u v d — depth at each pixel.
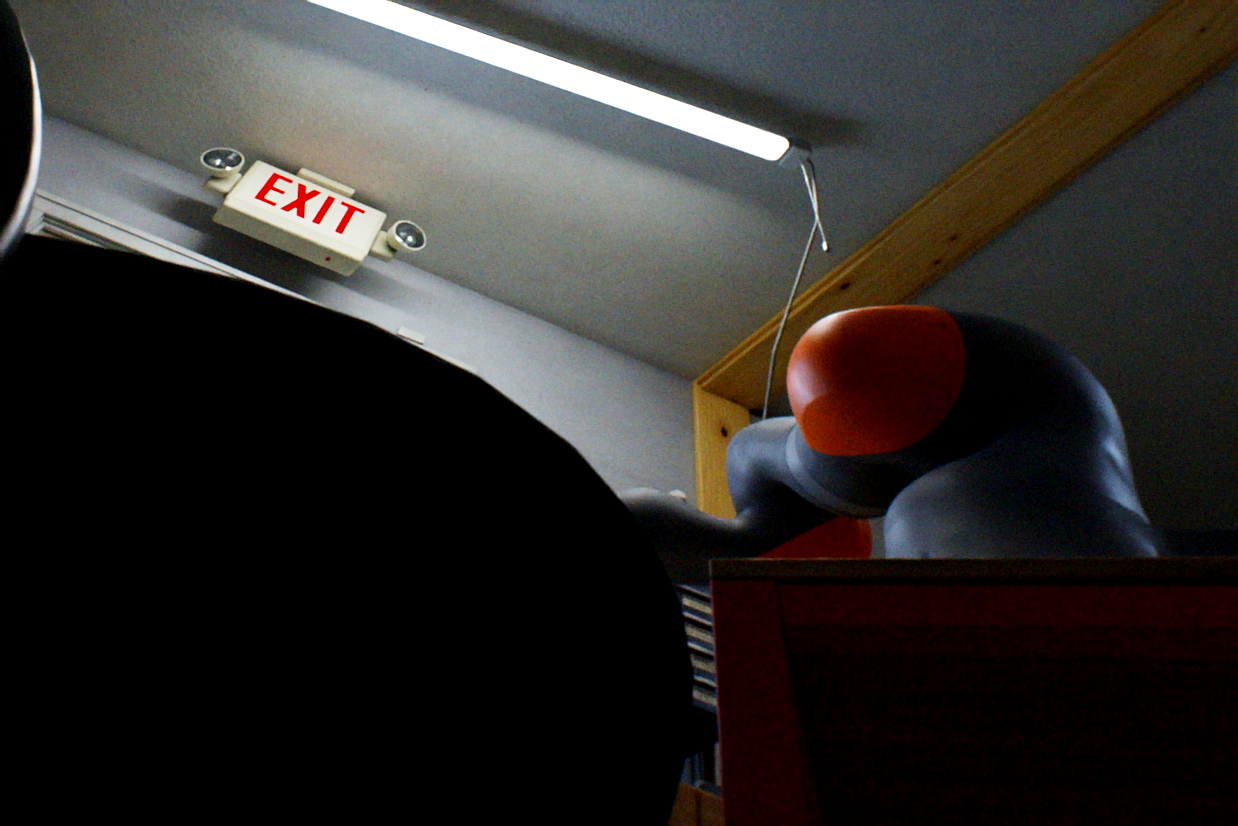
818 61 2.233
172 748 0.243
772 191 2.423
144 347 0.212
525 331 2.664
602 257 2.600
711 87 2.304
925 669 0.601
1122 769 0.623
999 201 2.307
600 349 2.732
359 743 0.229
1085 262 2.399
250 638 0.213
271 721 0.229
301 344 0.221
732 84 2.293
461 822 0.241
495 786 0.231
